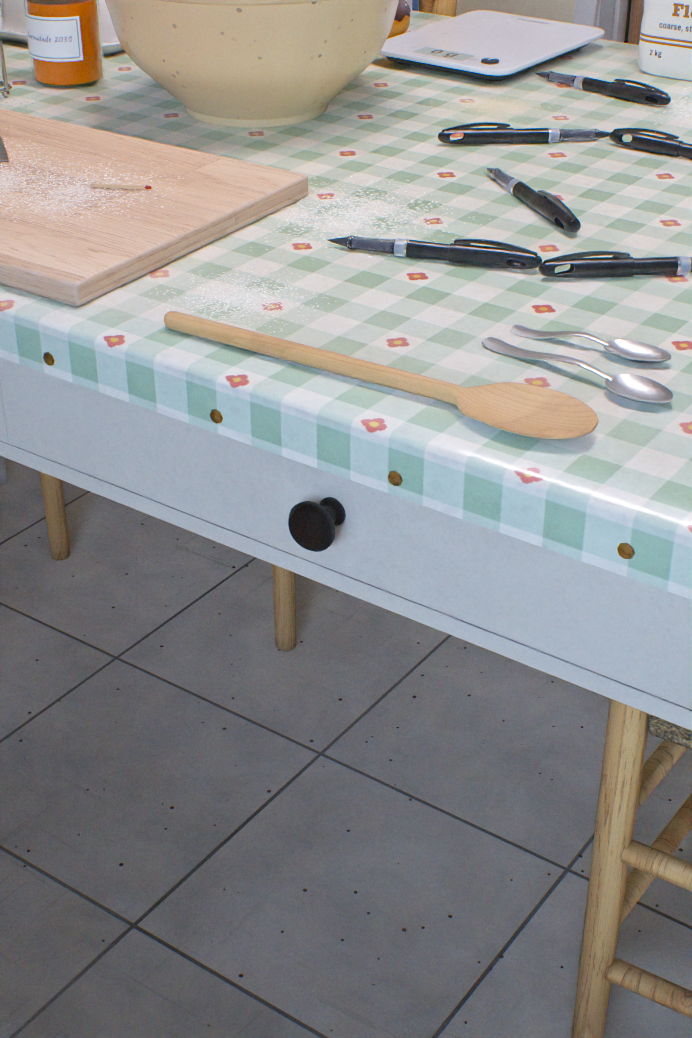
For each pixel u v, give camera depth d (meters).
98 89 1.426
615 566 0.763
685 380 0.872
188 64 1.240
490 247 1.021
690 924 1.505
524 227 1.095
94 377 0.943
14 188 1.118
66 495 2.253
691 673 0.825
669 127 1.314
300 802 1.663
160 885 1.553
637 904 1.529
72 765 1.718
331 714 1.797
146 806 1.658
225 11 1.193
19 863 1.581
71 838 1.614
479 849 1.598
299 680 1.856
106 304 0.972
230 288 0.995
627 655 0.847
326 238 1.076
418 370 0.884
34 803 1.662
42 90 1.423
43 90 1.423
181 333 0.931
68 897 1.539
